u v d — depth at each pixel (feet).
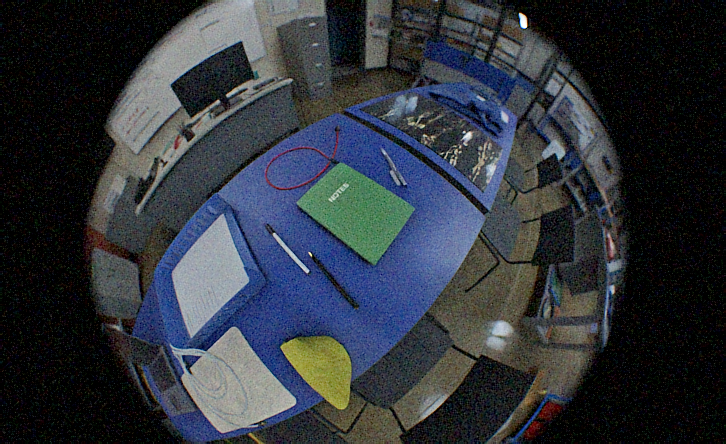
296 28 2.573
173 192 2.068
